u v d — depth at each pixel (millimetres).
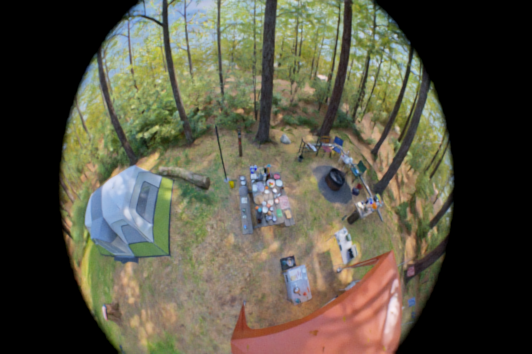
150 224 2675
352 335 474
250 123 6635
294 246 3284
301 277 2200
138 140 4653
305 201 4159
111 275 1575
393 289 561
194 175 4205
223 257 3069
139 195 2606
